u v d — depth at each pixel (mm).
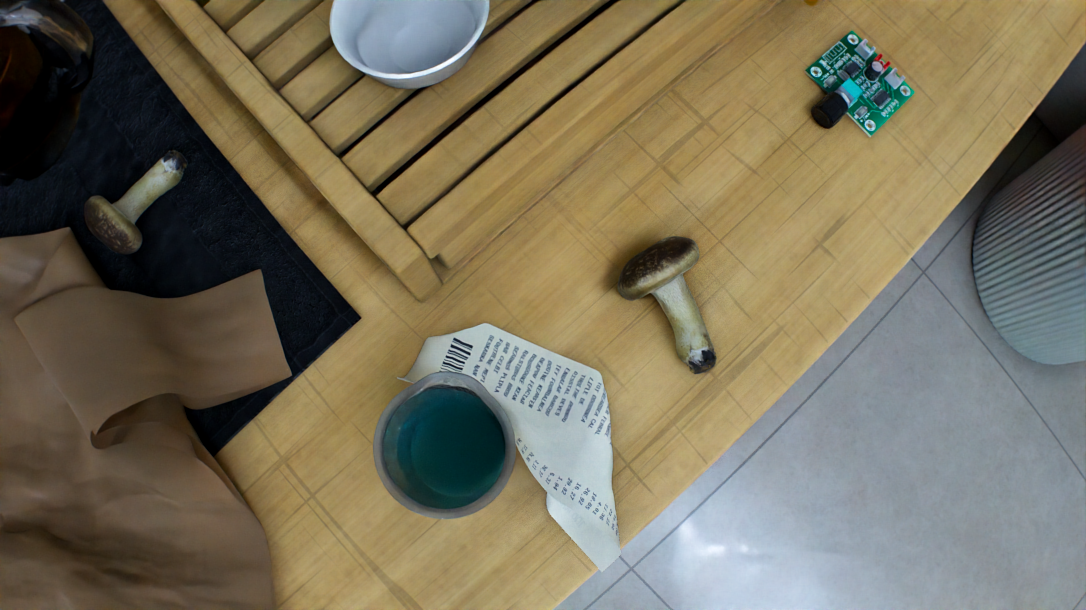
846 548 1034
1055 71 380
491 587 344
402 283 337
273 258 365
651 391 356
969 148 373
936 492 1042
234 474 353
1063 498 1033
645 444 352
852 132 374
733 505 1047
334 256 368
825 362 1075
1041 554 1020
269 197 374
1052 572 1014
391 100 322
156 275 365
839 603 1021
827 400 1067
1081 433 1048
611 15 326
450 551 346
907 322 1082
